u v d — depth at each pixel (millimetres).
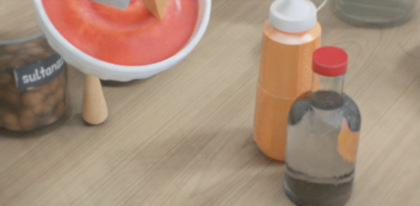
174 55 492
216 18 1068
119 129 904
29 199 824
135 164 861
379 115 919
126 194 828
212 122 912
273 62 796
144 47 490
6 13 830
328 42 1026
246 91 953
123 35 486
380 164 859
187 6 508
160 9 473
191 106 933
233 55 1006
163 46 494
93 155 872
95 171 854
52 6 482
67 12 482
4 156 872
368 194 827
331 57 734
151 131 901
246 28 1050
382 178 844
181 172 852
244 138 891
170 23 500
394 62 993
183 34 501
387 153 872
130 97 946
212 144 884
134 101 940
